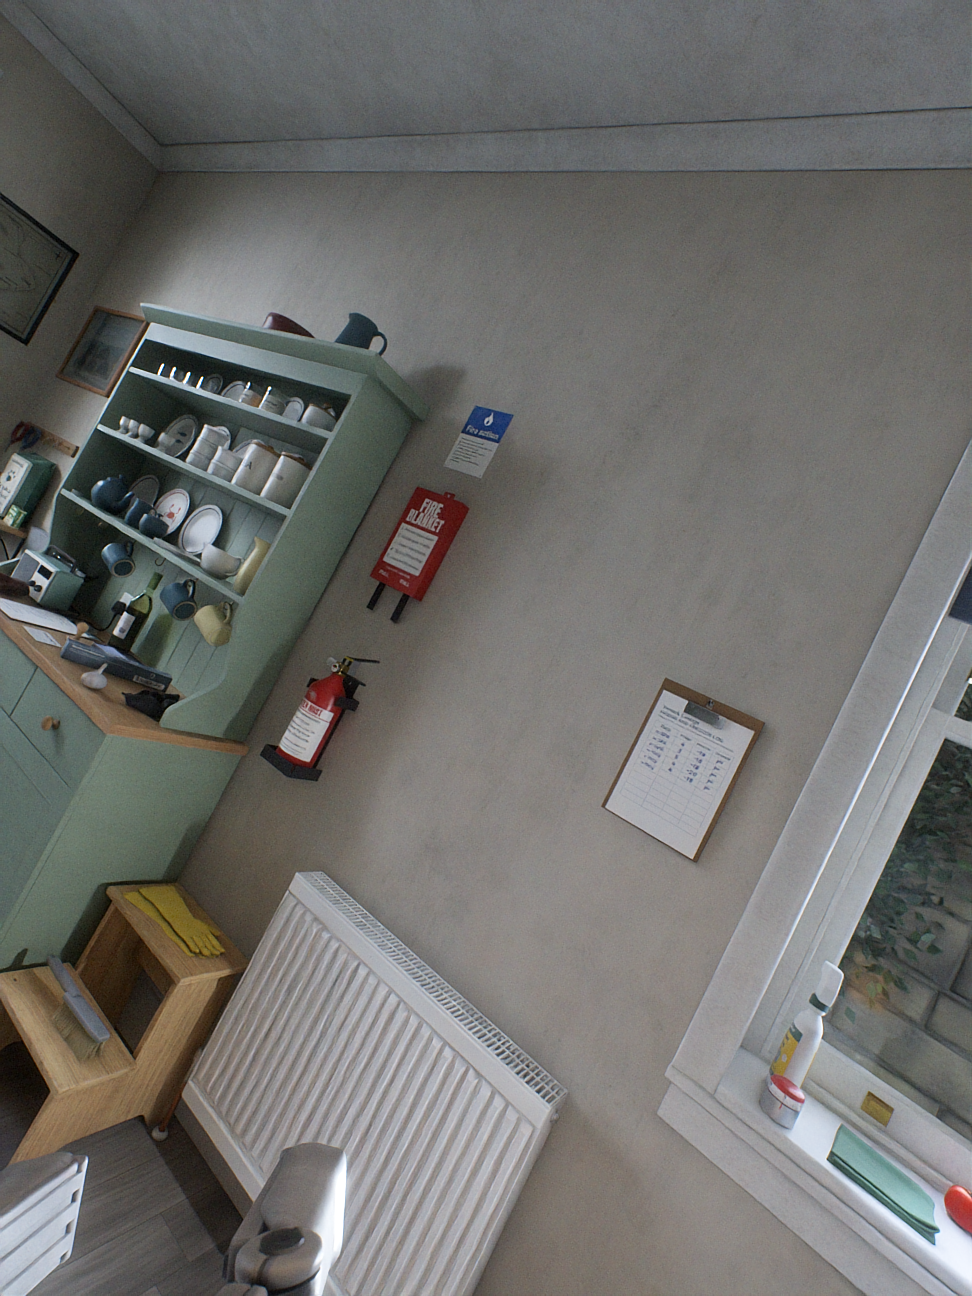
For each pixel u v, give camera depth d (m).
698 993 1.299
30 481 2.989
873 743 1.273
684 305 1.770
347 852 1.760
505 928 1.510
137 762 1.729
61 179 3.211
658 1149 1.256
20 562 2.427
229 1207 1.586
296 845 1.843
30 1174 0.119
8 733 1.836
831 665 1.359
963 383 1.398
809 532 1.454
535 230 2.107
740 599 1.481
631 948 1.377
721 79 1.686
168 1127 1.704
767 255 1.699
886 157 1.614
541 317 1.989
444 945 1.564
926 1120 1.313
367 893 1.698
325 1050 1.485
